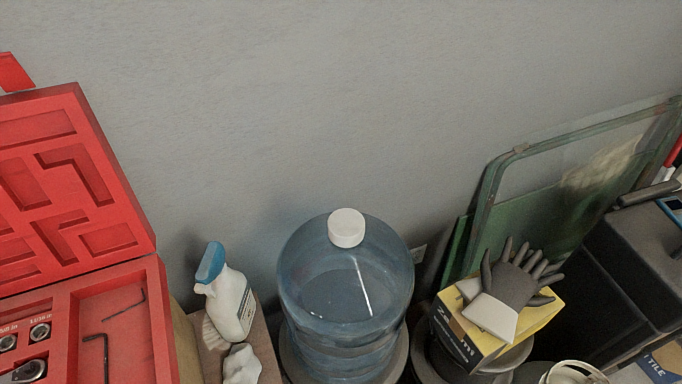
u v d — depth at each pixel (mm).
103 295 662
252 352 852
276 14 578
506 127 1016
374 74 727
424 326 1283
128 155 652
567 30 842
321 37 632
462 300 934
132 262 669
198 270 680
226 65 605
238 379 809
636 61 1027
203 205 800
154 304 621
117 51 531
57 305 619
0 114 489
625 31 920
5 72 479
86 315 640
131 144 639
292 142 770
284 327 1040
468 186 1160
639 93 1153
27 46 488
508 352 993
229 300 767
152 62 559
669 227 1015
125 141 631
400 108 817
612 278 1076
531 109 1001
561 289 1267
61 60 513
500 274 924
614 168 1309
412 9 660
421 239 1291
